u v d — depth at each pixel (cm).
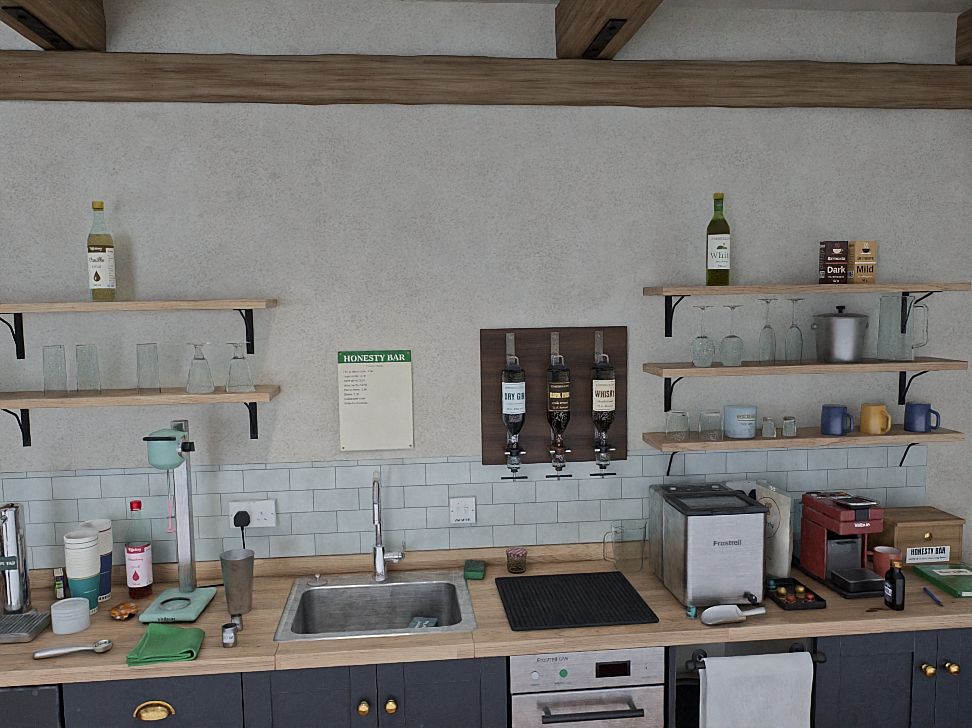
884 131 274.9
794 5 264.1
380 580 259.8
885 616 225.9
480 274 265.3
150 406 258.3
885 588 232.9
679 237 271.0
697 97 260.2
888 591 231.3
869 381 283.0
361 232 260.0
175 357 257.6
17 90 239.5
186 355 257.9
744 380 278.2
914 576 256.7
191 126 251.5
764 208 273.1
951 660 229.7
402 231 261.3
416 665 213.4
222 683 208.4
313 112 254.9
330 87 248.2
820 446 282.5
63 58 239.5
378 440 265.9
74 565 231.7
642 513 278.1
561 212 266.1
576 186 265.8
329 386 263.6
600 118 264.5
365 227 260.0
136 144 250.3
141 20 247.1
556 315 269.2
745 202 272.2
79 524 245.5
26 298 251.3
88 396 237.5
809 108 271.5
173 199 253.0
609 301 270.6
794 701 215.3
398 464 267.6
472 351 267.4
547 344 267.2
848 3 263.0
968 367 286.4
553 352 267.2
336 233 259.2
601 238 268.3
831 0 260.0
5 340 251.8
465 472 270.2
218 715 209.1
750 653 263.9
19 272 250.3
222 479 262.1
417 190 260.6
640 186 268.0
